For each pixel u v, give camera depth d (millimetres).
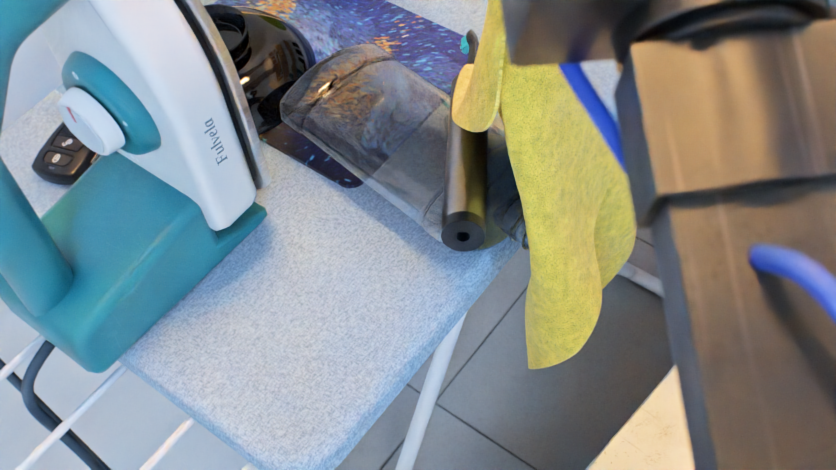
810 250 189
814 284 174
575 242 556
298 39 680
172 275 557
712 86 196
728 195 193
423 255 583
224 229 589
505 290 1596
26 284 509
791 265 177
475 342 1544
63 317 526
